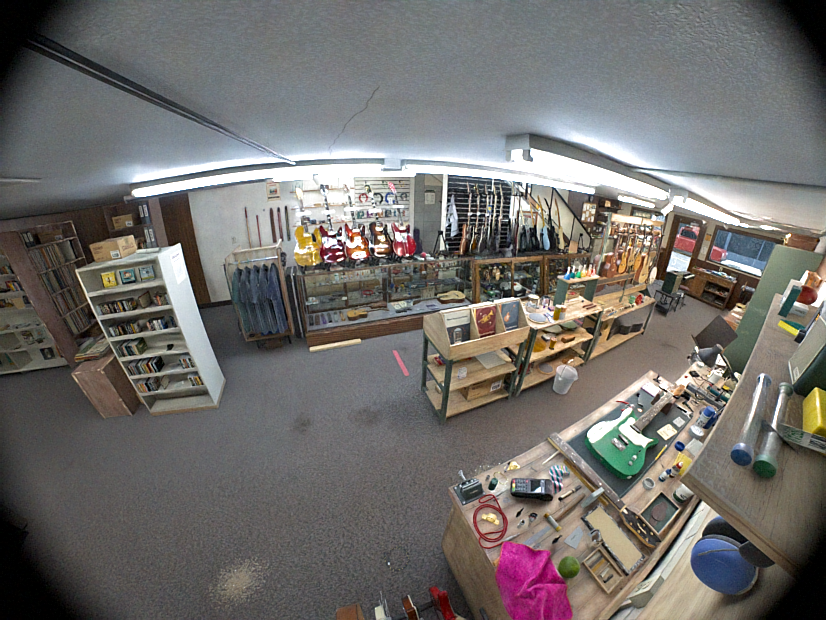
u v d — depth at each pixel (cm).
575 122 47.6
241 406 229.1
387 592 105.1
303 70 28.8
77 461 130.6
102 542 91.8
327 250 315.8
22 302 179.6
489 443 209.4
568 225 522.1
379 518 148.6
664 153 52.7
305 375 283.2
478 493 89.7
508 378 273.9
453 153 137.8
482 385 242.9
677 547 52.7
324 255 314.2
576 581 56.5
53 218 244.3
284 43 21.0
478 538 74.6
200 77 24.2
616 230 256.9
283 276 291.5
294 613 89.3
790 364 31.3
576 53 21.0
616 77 23.8
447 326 204.8
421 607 92.3
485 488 93.8
